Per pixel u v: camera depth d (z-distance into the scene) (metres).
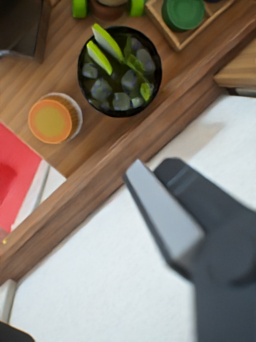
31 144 0.356
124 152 0.294
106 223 0.273
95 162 0.292
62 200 0.286
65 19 0.311
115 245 0.231
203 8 0.308
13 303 0.293
